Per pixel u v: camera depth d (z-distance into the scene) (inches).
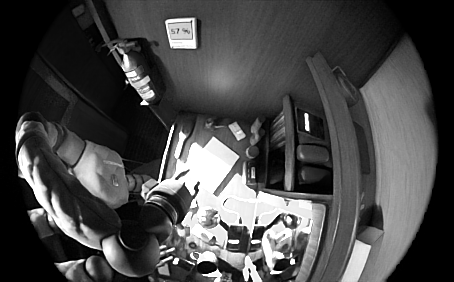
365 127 7.61
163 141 54.99
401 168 2.98
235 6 6.61
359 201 3.72
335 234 4.29
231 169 23.48
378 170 5.75
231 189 22.25
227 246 18.06
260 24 8.03
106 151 17.55
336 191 5.58
